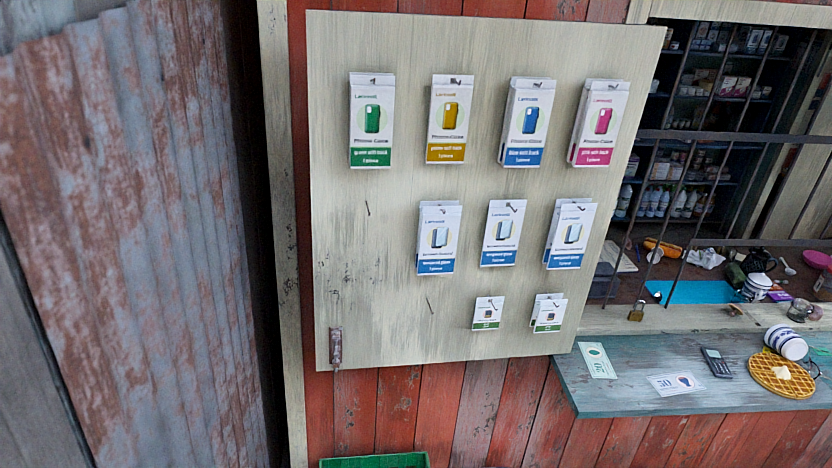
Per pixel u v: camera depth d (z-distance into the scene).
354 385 1.695
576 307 1.468
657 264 2.153
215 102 1.033
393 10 1.128
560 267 1.311
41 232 0.443
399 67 1.049
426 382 1.718
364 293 1.324
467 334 1.453
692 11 1.182
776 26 1.322
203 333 0.939
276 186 1.300
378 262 1.282
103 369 0.549
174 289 0.783
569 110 1.156
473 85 1.092
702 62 3.899
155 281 0.701
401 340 1.425
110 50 0.582
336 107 1.070
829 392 1.517
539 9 1.154
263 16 1.099
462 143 1.122
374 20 0.995
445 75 1.048
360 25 0.996
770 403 1.467
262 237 1.695
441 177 1.190
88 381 0.530
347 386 1.694
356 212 1.201
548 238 1.296
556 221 1.272
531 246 1.332
